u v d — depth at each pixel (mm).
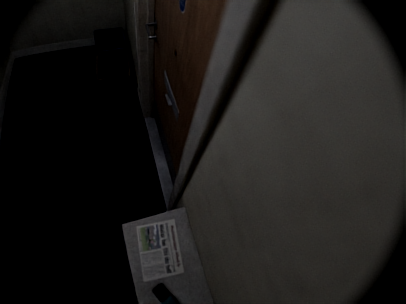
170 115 1217
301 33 153
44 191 1524
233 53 228
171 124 1244
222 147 351
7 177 1500
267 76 205
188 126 884
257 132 243
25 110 1785
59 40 2090
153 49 1296
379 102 110
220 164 375
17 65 1988
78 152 1718
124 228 748
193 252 757
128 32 1976
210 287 686
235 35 216
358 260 139
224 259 468
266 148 233
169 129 1346
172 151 1410
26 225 1388
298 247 209
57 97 1909
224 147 343
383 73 103
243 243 347
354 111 127
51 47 2111
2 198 1423
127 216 1574
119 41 2259
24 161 1587
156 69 1360
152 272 694
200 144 431
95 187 1621
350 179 140
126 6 1698
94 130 1834
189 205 735
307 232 193
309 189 182
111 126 1884
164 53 1040
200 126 391
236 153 306
